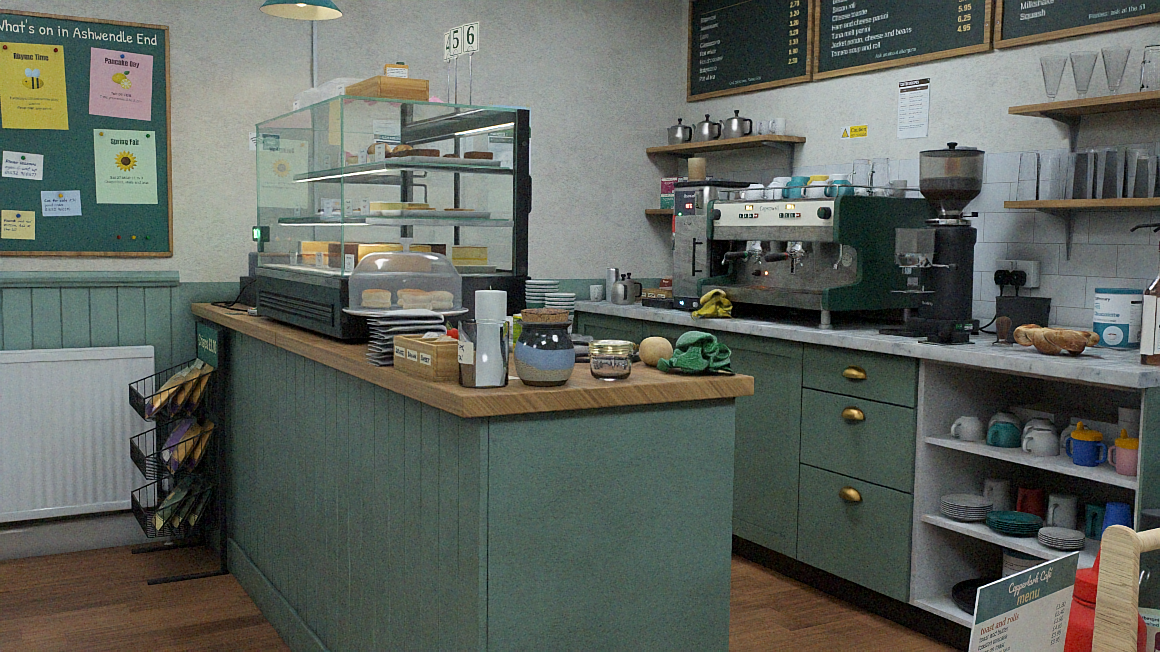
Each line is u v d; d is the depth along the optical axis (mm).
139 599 3516
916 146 3939
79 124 3917
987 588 766
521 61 4786
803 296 3669
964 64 3740
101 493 3972
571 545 2056
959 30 3738
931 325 3470
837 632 3315
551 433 2014
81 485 3936
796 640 3244
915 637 3284
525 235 2943
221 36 4147
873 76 4113
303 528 2996
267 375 3303
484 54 4696
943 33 3799
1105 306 3132
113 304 4034
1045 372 2778
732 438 2229
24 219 3854
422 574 2210
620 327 4658
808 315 4272
